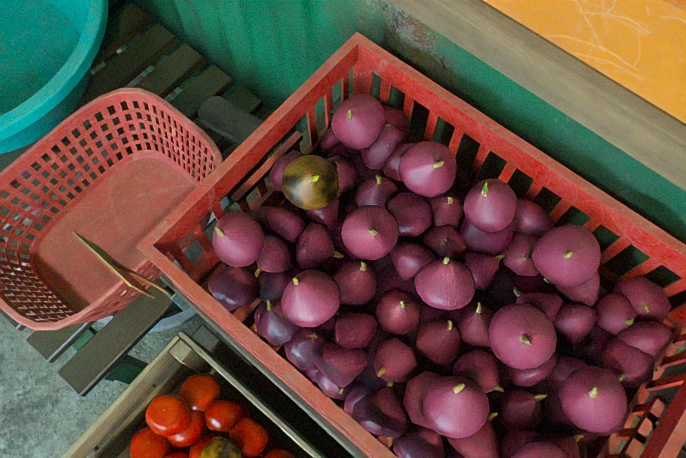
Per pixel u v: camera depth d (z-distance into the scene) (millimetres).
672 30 141
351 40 671
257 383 949
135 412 862
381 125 636
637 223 580
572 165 652
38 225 1016
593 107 172
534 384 579
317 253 627
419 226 628
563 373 568
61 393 1331
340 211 670
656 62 151
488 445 542
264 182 714
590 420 517
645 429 574
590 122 178
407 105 712
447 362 594
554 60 170
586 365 575
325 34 804
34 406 1321
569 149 628
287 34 877
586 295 600
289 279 638
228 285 613
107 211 1023
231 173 615
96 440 791
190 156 989
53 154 938
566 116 596
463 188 722
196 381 833
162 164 1059
